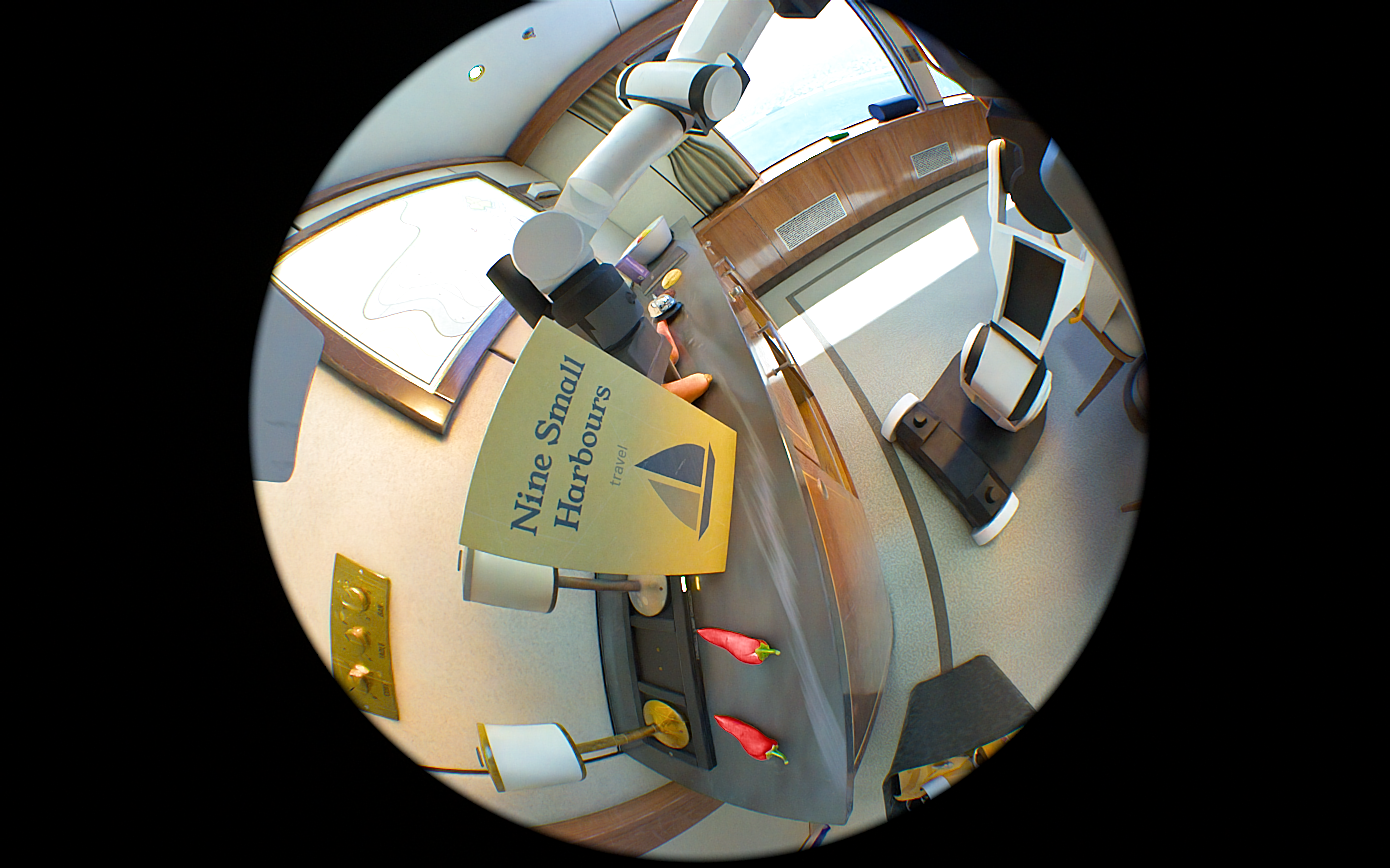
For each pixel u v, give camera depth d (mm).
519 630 210
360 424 133
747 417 300
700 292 527
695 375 357
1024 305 130
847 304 1212
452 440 274
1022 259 94
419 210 228
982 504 376
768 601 188
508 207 550
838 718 79
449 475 250
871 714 120
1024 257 89
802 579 179
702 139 915
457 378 290
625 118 127
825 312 1304
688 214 1360
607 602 326
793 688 123
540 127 580
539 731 64
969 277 667
